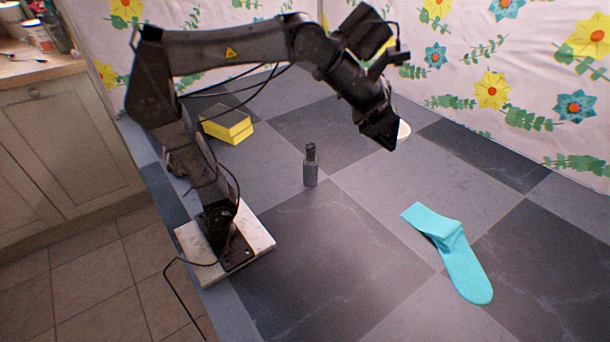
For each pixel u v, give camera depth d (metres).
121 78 1.113
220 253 0.675
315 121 1.121
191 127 0.518
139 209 1.827
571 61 0.771
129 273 1.513
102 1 0.965
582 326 0.579
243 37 0.423
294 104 1.215
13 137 1.243
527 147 0.941
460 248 0.706
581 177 0.856
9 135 1.232
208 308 0.611
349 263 0.683
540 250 0.704
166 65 0.407
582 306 0.607
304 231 0.750
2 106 1.171
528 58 0.844
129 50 1.081
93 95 1.327
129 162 1.587
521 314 0.597
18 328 1.323
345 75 0.502
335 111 1.172
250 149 0.999
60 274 1.513
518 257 0.691
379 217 0.781
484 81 0.966
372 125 0.532
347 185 0.869
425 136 1.044
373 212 0.794
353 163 0.941
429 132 1.061
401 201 0.822
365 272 0.667
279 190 0.857
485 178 0.885
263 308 0.610
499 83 0.932
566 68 0.785
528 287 0.638
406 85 1.220
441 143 1.013
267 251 0.705
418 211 0.790
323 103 1.219
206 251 0.691
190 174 0.542
